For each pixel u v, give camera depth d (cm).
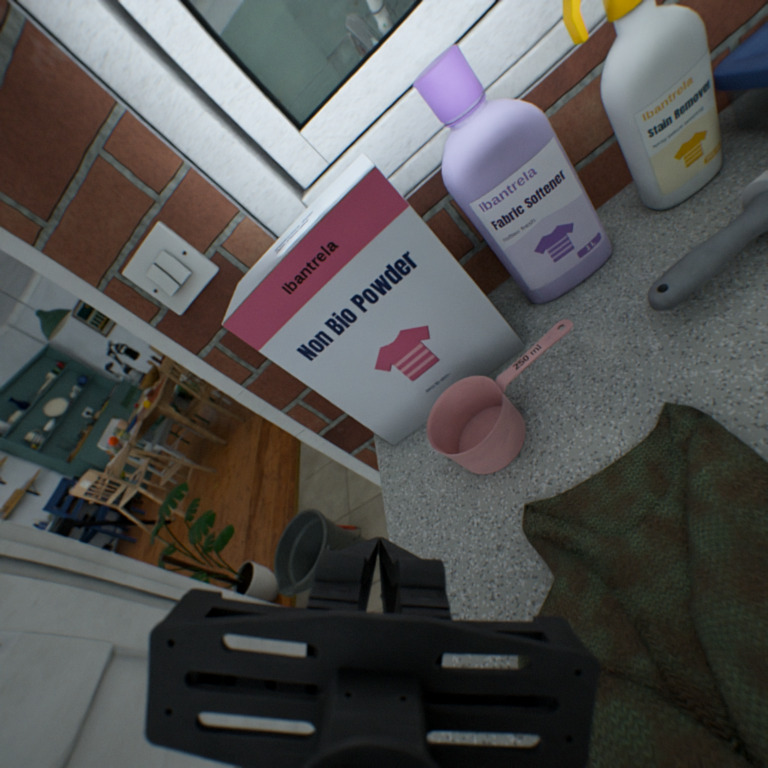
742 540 19.4
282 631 11.5
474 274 50.6
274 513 232.6
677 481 24.5
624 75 30.9
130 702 83.0
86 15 30.7
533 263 40.1
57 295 470.8
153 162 37.2
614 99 32.6
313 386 41.2
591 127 40.7
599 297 39.2
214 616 12.9
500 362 43.3
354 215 31.6
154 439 374.2
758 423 23.7
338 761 8.1
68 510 377.5
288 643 121.7
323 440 65.8
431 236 33.7
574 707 11.8
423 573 15.7
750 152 35.6
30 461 414.4
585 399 34.1
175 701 11.5
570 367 37.1
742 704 17.1
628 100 31.9
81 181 37.1
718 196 35.3
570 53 36.5
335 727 9.3
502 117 30.7
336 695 10.3
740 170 35.2
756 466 21.3
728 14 36.1
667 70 30.2
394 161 41.5
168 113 35.4
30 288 458.3
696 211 36.1
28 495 394.2
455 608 31.2
